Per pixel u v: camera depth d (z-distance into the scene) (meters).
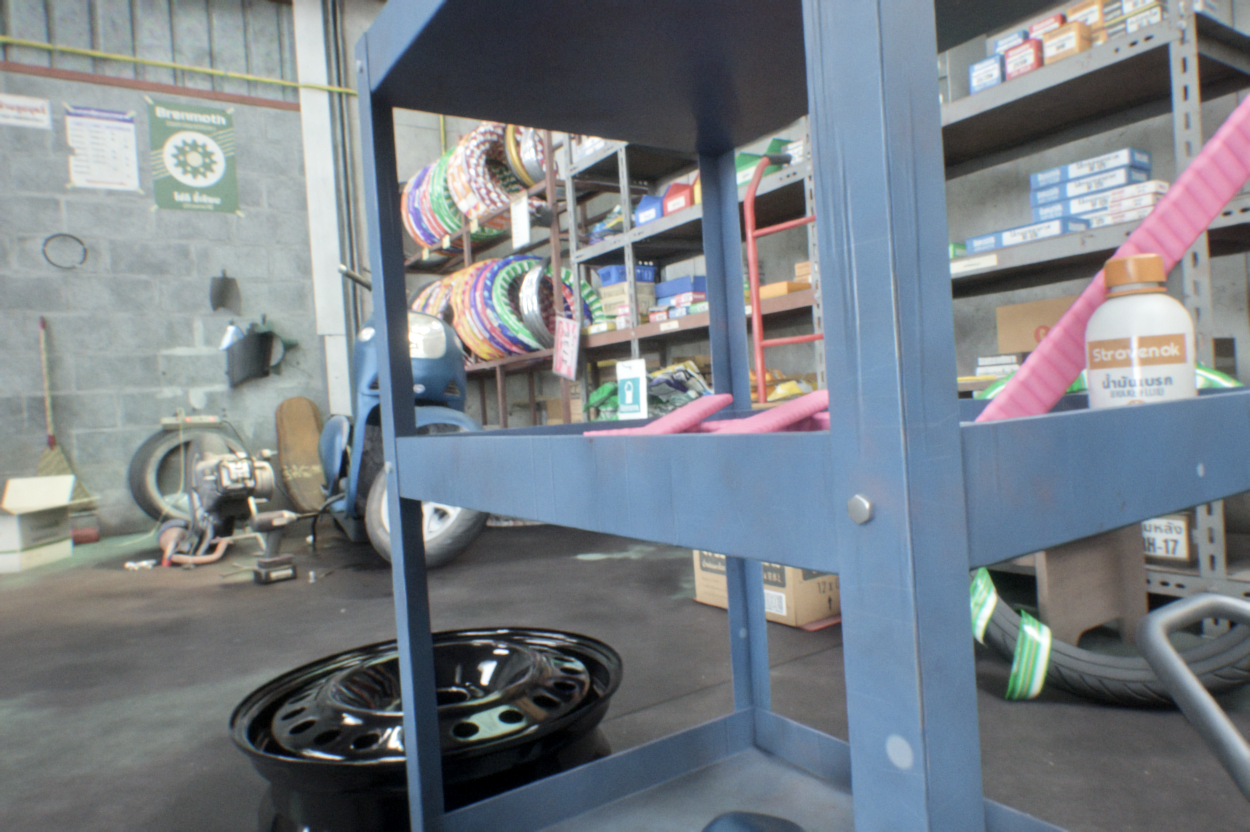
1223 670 1.135
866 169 0.252
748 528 0.313
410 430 0.708
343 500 3.192
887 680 0.259
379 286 0.675
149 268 4.398
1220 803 0.916
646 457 0.368
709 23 0.587
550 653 1.037
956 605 0.260
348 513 2.938
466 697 0.966
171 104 4.475
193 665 1.743
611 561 2.595
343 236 4.987
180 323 4.474
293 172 4.823
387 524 2.742
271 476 3.276
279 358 4.754
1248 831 0.858
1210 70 1.735
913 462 0.250
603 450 0.398
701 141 0.853
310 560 3.013
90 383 4.237
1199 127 1.437
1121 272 0.469
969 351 2.913
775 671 1.455
